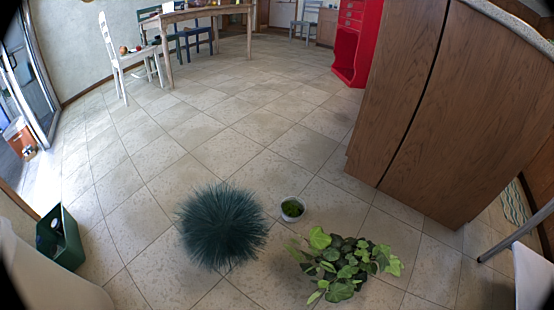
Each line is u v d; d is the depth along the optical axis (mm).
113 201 671
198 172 878
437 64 434
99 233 530
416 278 517
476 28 276
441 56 411
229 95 1482
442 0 302
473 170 490
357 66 1615
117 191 718
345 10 1507
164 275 496
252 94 1506
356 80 1718
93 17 1288
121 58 1151
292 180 886
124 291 396
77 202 599
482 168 457
